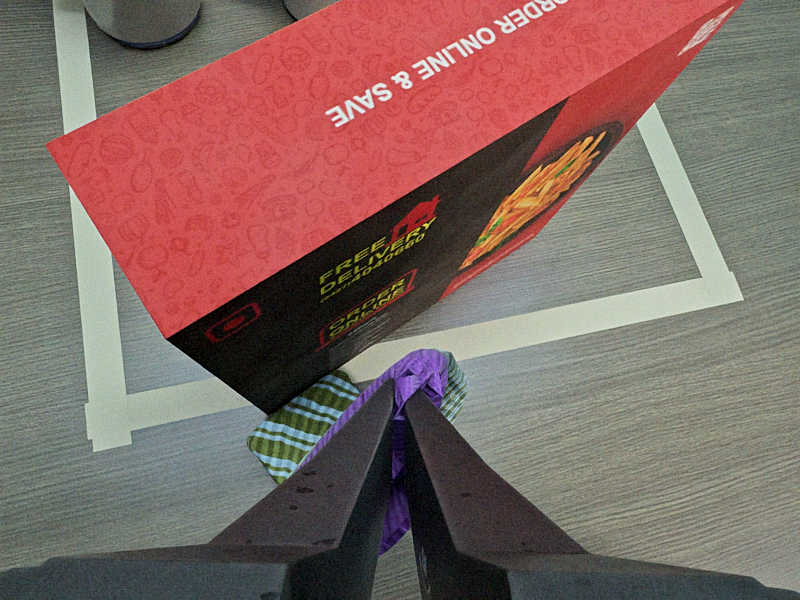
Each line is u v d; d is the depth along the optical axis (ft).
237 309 0.468
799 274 1.293
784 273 1.290
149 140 0.472
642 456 1.141
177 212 0.456
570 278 1.236
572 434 1.140
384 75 0.512
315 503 0.256
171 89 0.487
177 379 1.098
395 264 0.672
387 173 0.484
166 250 0.447
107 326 1.112
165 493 1.039
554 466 1.119
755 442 1.171
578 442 1.137
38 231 1.154
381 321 0.963
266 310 0.518
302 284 0.517
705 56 1.446
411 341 1.162
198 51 1.309
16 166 1.189
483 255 1.028
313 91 0.500
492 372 1.160
